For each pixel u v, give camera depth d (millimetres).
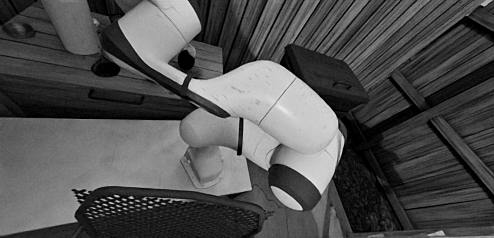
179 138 810
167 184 682
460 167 1290
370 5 1176
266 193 1277
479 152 1219
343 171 1732
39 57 667
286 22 1200
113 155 667
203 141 475
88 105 795
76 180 584
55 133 637
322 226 1298
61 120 668
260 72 256
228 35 1223
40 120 642
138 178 656
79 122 688
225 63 1421
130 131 743
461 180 1277
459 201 1273
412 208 1525
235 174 814
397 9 1224
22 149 576
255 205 375
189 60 862
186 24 304
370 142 1821
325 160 305
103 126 713
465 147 1256
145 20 271
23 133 601
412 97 1588
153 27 275
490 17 1230
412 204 1516
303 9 1142
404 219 1523
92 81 694
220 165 740
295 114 243
